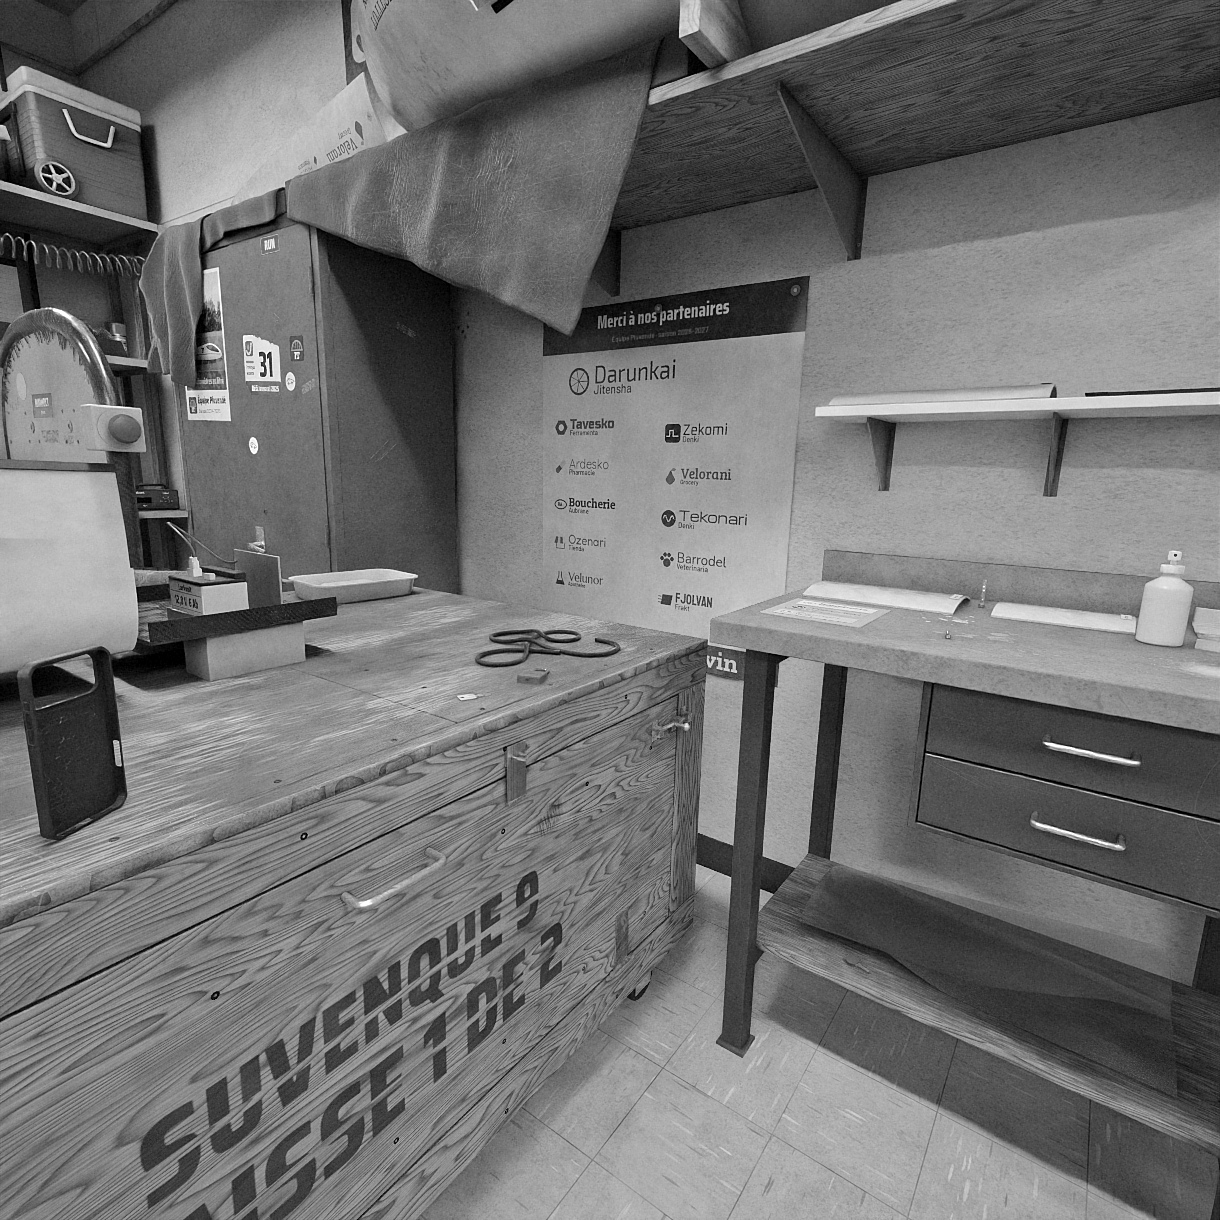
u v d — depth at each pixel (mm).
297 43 2591
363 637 1409
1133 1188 1182
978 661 1004
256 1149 759
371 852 827
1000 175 1408
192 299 2246
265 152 2804
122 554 928
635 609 2079
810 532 1740
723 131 1354
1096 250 1339
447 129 1529
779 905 1540
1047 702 961
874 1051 1433
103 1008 615
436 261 1599
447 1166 1019
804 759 1841
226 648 1118
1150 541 1356
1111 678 933
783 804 1897
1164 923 1437
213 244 2174
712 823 2042
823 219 1614
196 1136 701
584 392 2069
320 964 791
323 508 2046
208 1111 707
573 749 1131
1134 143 1287
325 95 2546
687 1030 1470
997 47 1082
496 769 986
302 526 2124
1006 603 1383
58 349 968
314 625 1502
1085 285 1356
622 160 1306
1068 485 1417
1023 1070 1402
